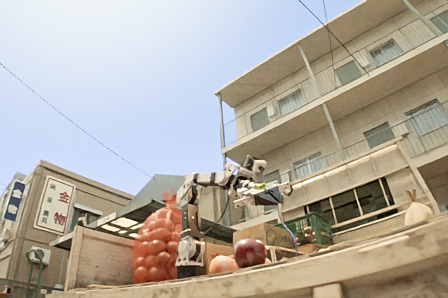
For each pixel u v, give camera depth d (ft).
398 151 7.007
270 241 5.767
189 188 3.557
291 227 6.921
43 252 32.293
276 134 30.205
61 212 37.759
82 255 3.538
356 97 25.570
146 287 2.118
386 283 0.906
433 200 5.749
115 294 1.956
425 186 6.016
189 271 2.983
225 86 37.740
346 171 7.892
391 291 0.879
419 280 0.829
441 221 1.012
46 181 37.748
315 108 26.782
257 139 30.820
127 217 17.746
